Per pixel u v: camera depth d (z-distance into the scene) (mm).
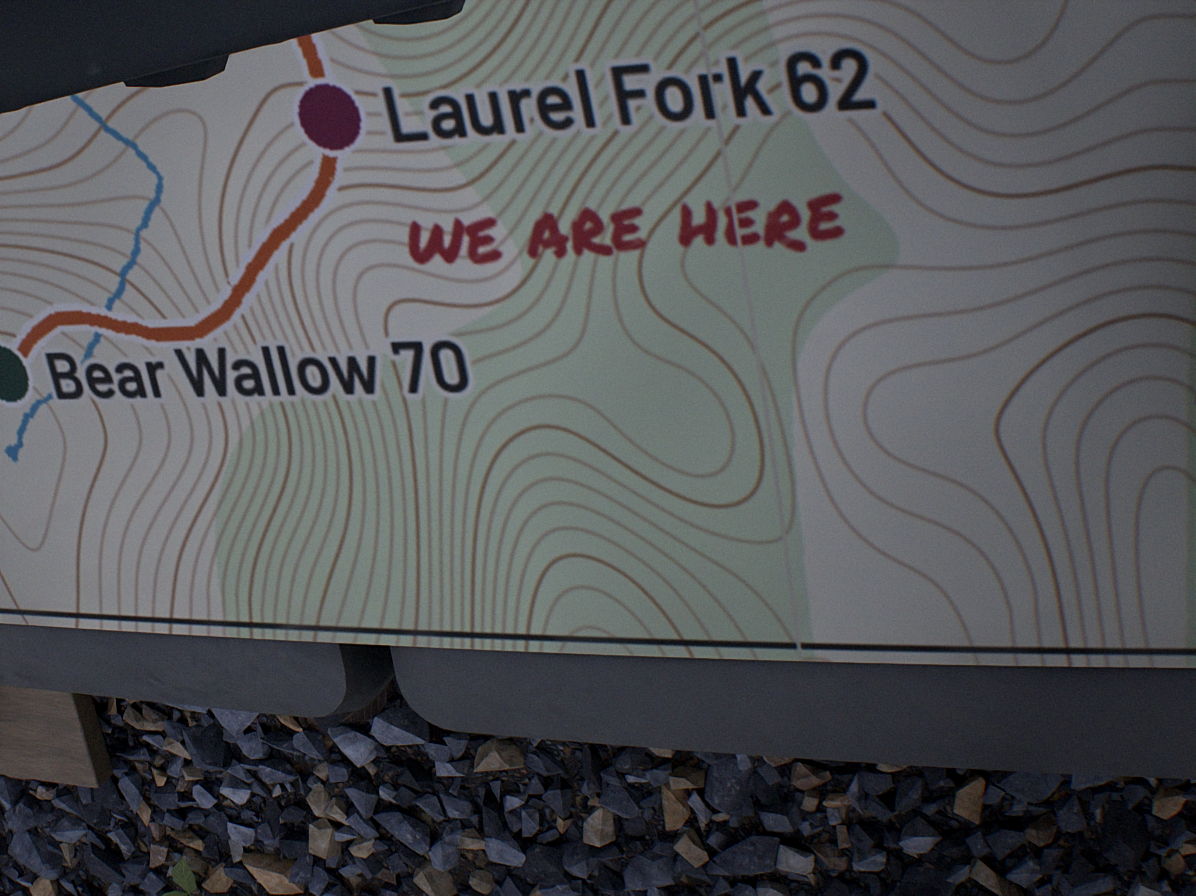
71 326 253
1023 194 186
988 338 194
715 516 218
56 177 245
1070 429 193
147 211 240
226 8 51
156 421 252
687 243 207
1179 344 184
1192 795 992
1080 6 176
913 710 216
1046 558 200
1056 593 201
